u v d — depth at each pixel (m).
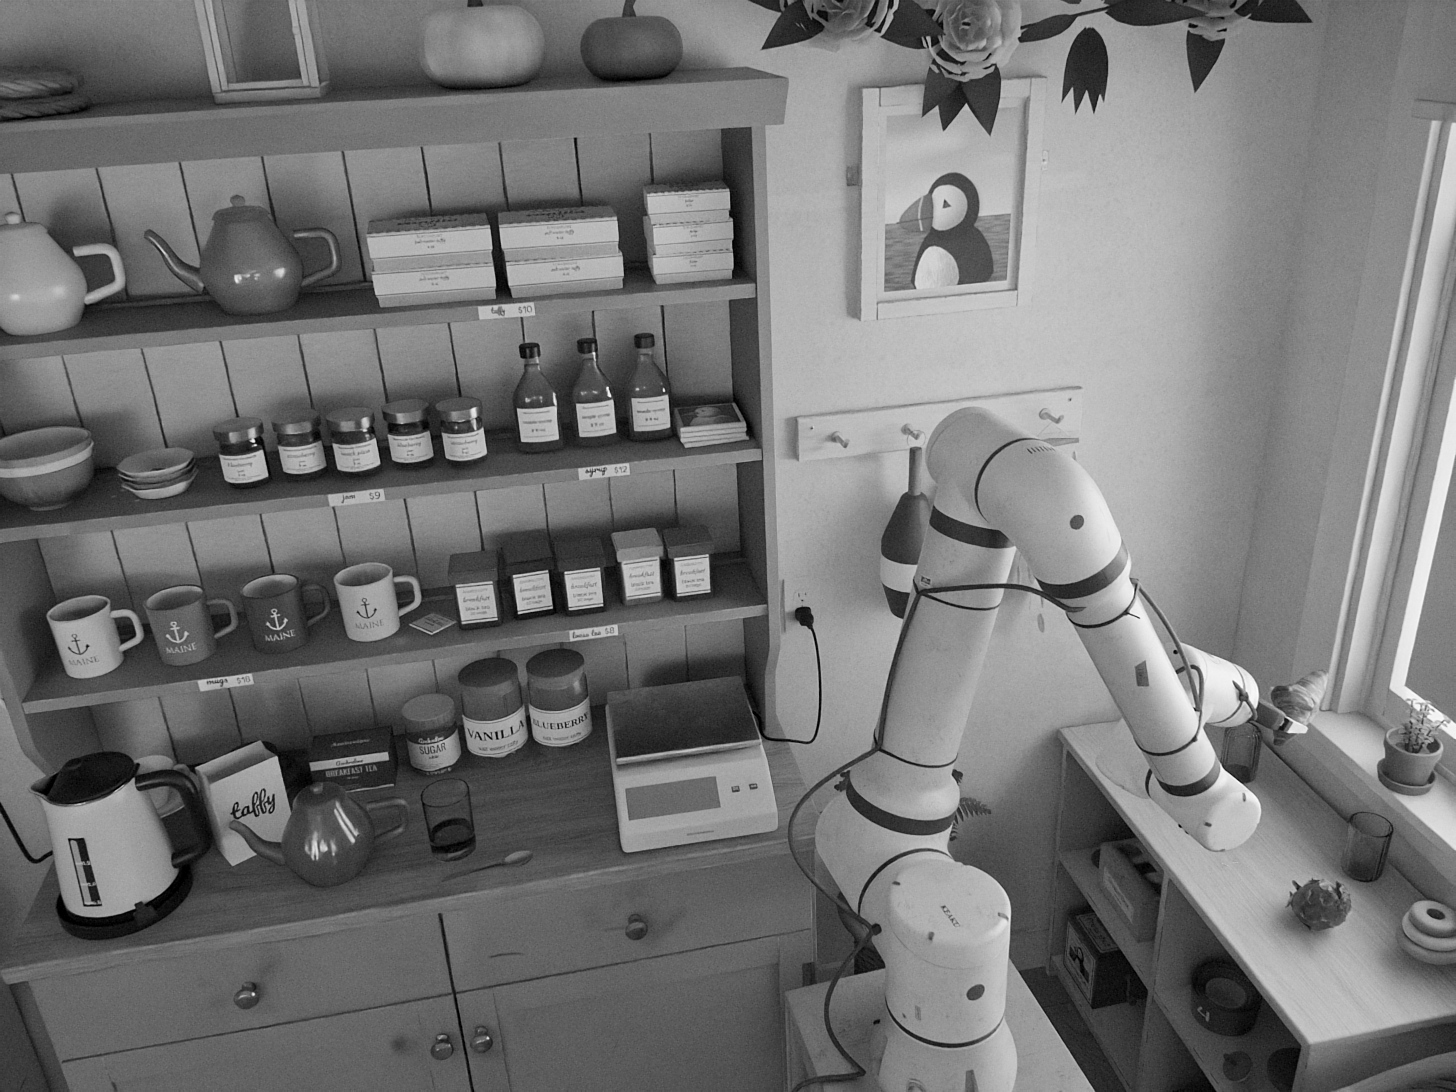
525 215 1.693
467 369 1.886
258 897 1.757
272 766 1.820
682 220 1.691
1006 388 2.116
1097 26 1.891
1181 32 1.921
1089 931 2.522
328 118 1.478
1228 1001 2.139
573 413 1.816
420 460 1.766
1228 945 1.889
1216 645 2.445
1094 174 1.988
